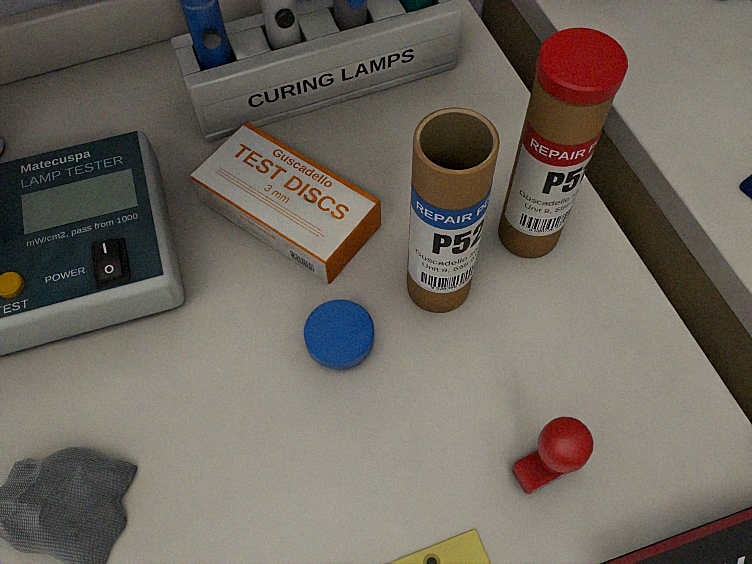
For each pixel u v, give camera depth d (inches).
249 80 19.46
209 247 19.13
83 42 21.93
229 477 16.10
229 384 17.20
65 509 15.04
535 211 16.89
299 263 18.65
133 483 16.07
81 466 15.28
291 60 19.44
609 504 15.70
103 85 22.10
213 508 15.77
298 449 16.40
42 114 21.55
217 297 18.38
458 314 18.04
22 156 20.76
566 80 13.32
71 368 17.46
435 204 13.91
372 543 15.37
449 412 16.78
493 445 16.38
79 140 21.03
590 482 15.94
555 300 18.20
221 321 18.04
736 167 20.21
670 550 14.59
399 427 16.62
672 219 20.46
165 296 17.30
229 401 16.99
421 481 16.00
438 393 17.02
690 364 17.29
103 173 18.32
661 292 18.27
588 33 13.92
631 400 16.87
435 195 13.66
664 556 14.53
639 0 23.66
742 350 19.45
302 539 15.43
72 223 17.57
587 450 13.87
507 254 18.89
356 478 16.05
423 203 14.14
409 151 20.65
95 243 16.85
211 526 15.59
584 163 15.49
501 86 21.85
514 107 21.43
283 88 20.17
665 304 18.10
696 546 14.62
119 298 16.78
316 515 15.67
